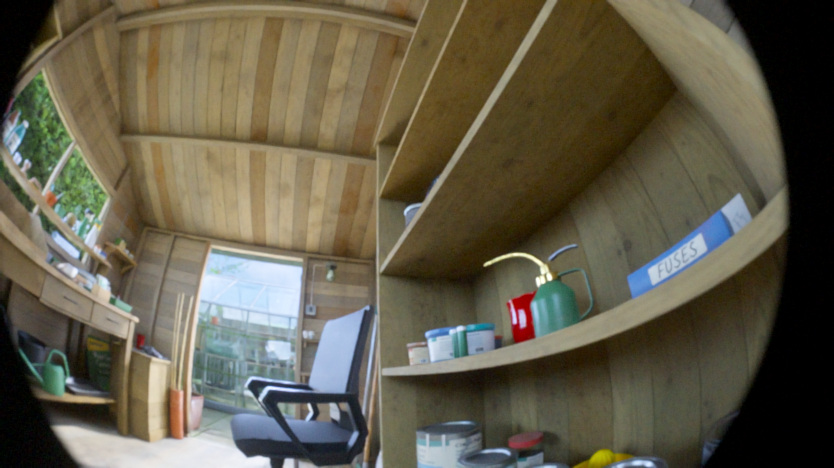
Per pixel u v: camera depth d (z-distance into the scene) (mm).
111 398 714
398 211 955
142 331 1465
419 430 508
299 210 2090
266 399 660
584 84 277
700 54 68
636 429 211
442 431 484
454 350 376
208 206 1933
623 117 311
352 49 1448
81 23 467
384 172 1034
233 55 1316
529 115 336
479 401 663
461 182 464
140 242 1800
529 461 338
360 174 1980
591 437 293
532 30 237
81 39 539
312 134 1748
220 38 1222
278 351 5447
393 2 1203
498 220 574
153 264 1802
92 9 494
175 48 1156
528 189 482
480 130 365
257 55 1358
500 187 476
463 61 533
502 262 744
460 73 561
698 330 176
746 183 118
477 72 556
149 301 1626
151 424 867
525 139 375
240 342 5241
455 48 506
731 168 146
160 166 1631
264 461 1197
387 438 551
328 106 1651
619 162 387
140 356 1074
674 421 148
